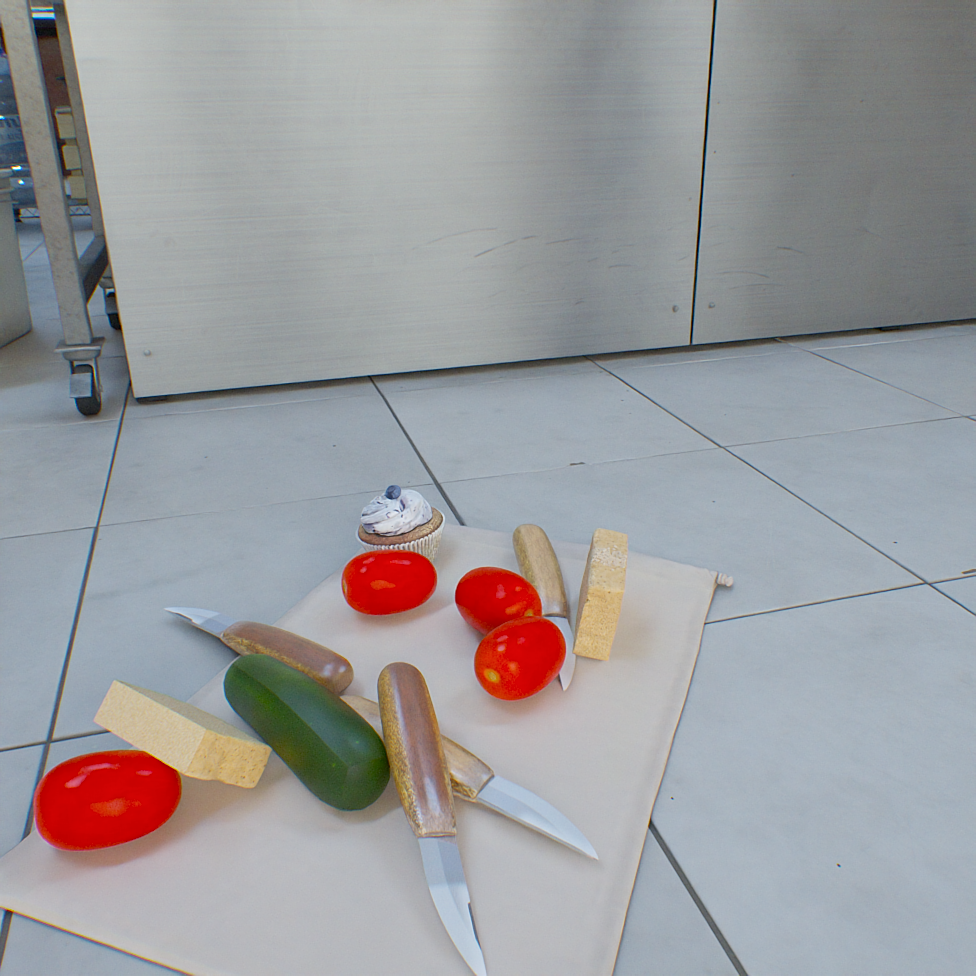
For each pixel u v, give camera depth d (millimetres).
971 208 1440
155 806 474
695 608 698
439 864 448
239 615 710
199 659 655
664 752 548
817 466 969
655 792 518
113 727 508
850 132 1334
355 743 494
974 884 459
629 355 1389
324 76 1112
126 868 471
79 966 425
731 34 1232
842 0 1257
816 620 689
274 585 752
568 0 1158
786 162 1324
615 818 499
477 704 591
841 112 1318
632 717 578
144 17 1038
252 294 1184
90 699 613
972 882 461
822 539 813
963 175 1414
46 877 466
